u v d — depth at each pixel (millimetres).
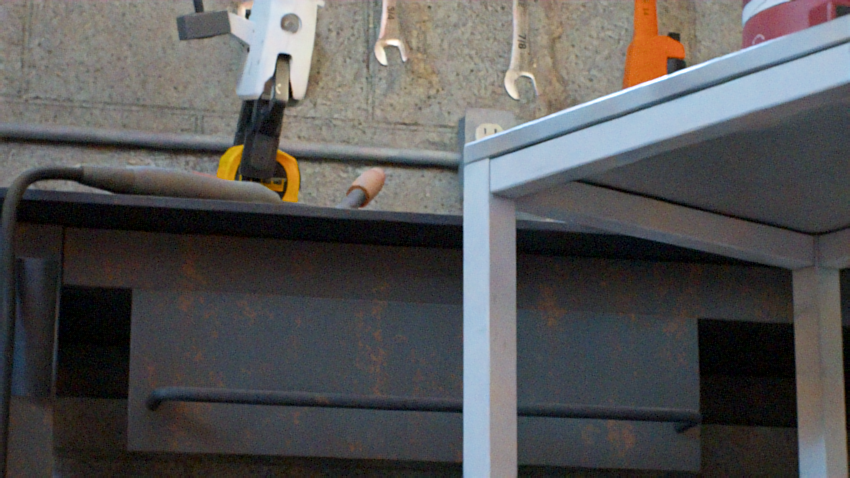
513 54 2671
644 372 1971
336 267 1935
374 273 1942
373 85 2679
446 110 2691
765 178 1670
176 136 2588
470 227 1622
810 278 1827
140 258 1899
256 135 2066
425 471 2580
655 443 1957
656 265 2001
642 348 1975
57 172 1810
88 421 2508
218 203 1848
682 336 1986
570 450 1939
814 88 1379
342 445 1895
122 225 1895
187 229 1907
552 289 1974
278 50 2050
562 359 1957
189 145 2593
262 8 2070
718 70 1446
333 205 2632
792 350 2407
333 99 2663
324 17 2685
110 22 2625
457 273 1958
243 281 1914
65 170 1815
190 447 1867
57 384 2370
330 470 2556
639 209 1709
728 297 2009
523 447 1930
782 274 2026
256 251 1923
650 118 1492
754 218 1785
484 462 1568
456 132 2689
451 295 1952
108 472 2500
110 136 2571
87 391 2376
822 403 1797
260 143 2067
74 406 2508
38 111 2580
